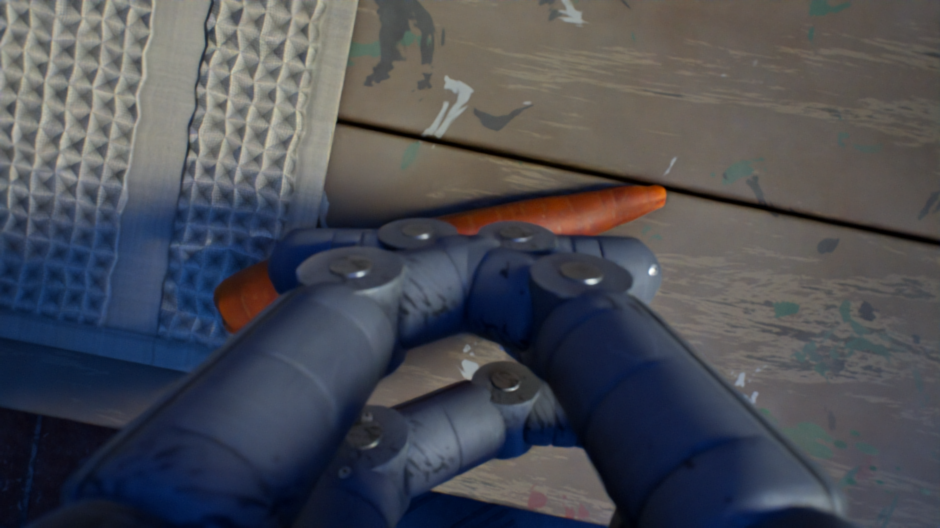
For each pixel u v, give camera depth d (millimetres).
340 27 193
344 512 98
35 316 201
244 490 55
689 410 63
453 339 204
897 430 205
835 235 200
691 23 195
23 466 1122
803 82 196
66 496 53
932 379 203
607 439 68
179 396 64
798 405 204
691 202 199
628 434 66
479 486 208
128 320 201
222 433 58
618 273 100
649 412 65
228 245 199
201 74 195
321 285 90
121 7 193
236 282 174
